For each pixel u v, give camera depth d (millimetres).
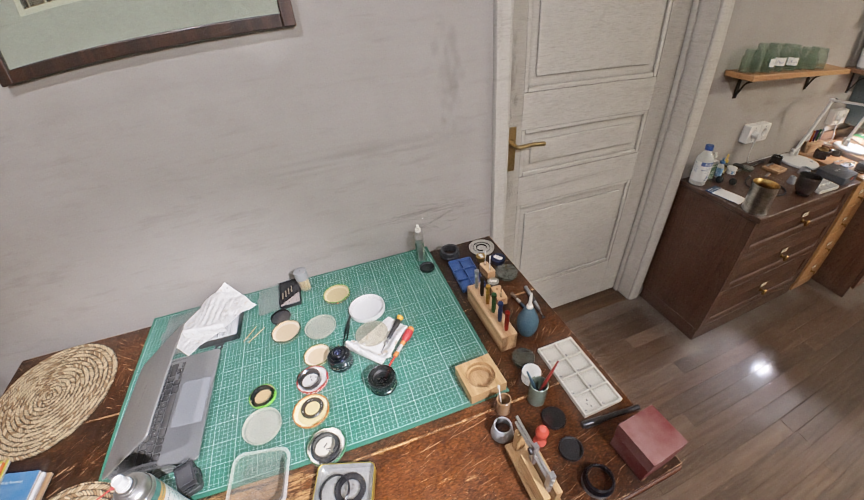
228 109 825
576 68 1200
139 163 816
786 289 1892
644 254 1792
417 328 949
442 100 997
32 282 862
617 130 1419
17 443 703
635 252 1842
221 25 709
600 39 1166
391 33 855
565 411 735
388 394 784
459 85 988
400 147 1034
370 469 665
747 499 1136
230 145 872
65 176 766
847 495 1073
